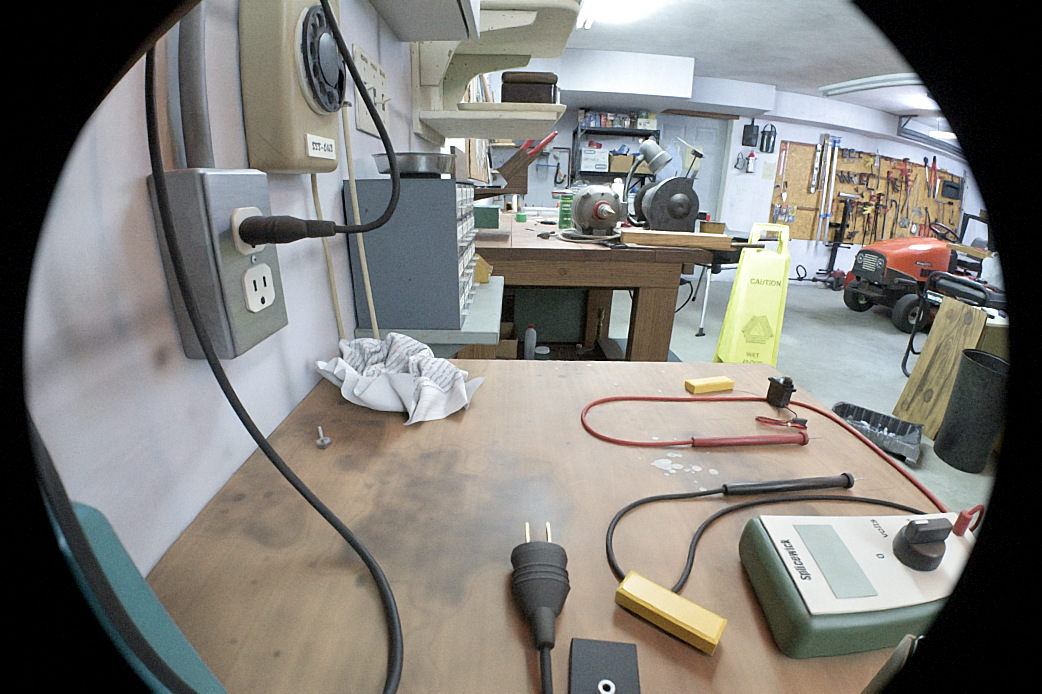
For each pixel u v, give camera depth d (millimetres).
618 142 4954
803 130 4858
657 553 254
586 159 4528
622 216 1618
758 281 2309
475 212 2012
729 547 256
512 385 470
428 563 244
